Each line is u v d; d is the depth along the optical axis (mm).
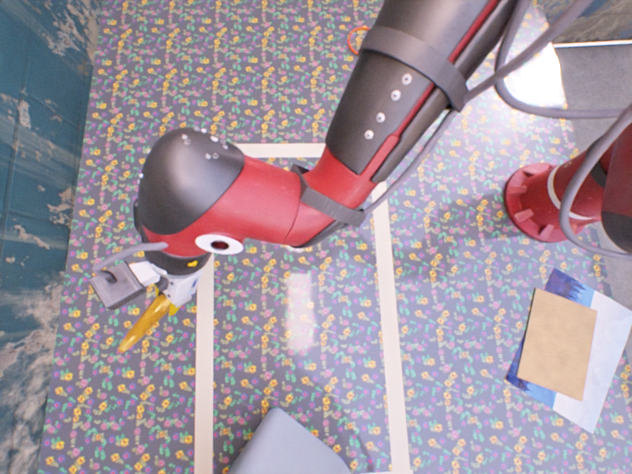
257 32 724
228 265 605
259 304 590
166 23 726
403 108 194
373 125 206
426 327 586
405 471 533
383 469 533
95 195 632
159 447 535
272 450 399
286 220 257
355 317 587
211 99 684
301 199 255
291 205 255
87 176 640
